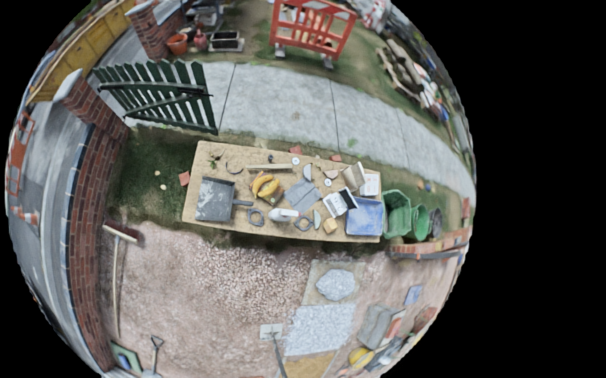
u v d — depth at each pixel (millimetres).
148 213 1511
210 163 1069
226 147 1091
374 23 2345
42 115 2005
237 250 1451
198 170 1059
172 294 1350
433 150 1687
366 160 1615
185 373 1092
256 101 1770
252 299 1344
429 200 1497
